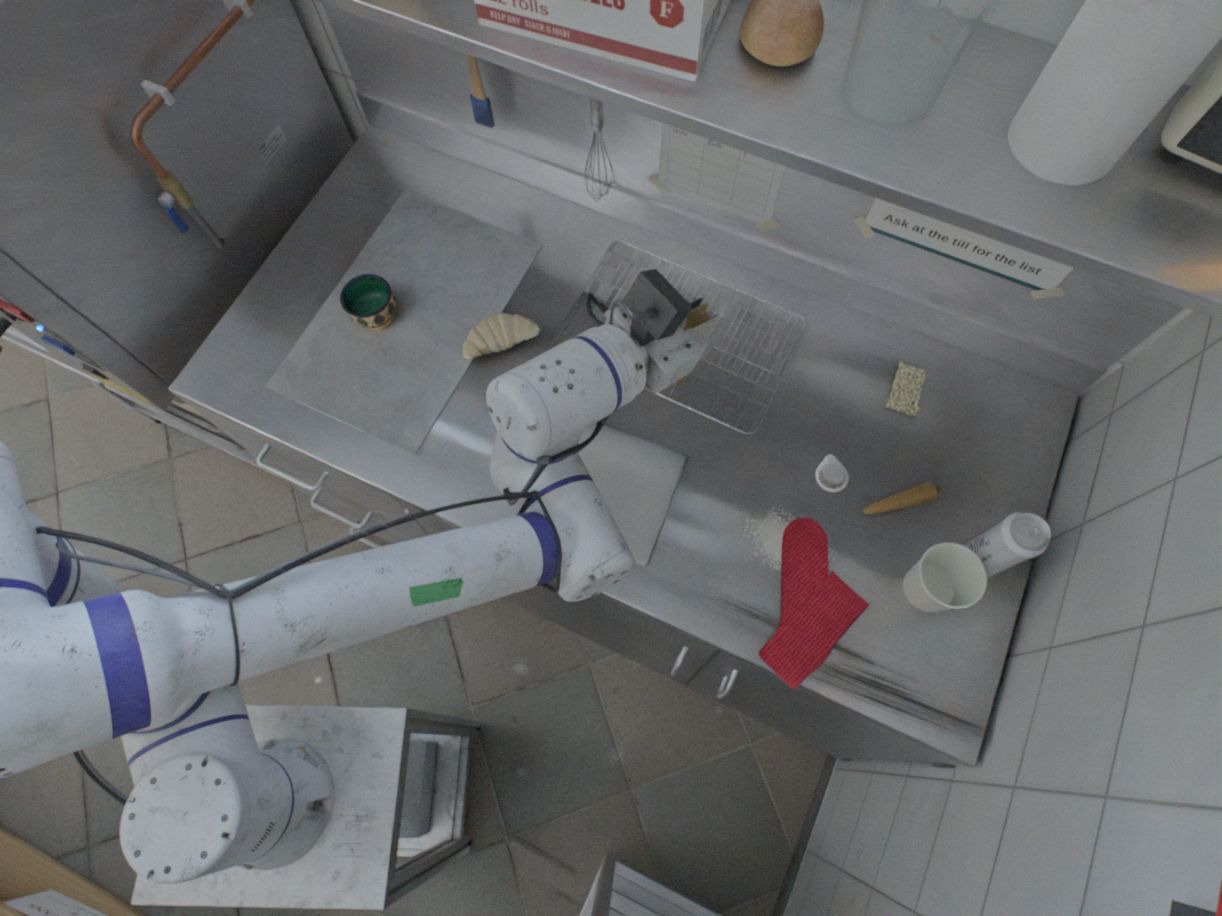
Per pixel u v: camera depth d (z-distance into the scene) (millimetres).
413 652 2026
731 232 1325
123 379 1284
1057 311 1162
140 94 1105
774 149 781
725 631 1154
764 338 1319
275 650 642
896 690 1120
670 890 1690
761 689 1341
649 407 1291
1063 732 923
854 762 1693
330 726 1282
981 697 1116
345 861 1208
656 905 1684
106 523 2164
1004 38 830
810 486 1238
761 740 1942
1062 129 709
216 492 2195
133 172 1145
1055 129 715
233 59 1229
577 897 1815
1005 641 1145
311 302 1372
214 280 1383
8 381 2332
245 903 1188
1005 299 1188
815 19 782
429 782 1733
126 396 1920
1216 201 749
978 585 1094
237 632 619
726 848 1851
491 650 2027
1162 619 827
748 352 1308
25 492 2200
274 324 1356
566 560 851
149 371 1329
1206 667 729
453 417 1287
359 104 1497
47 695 525
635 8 755
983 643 1145
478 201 1452
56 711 529
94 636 554
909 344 1332
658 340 906
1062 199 751
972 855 1010
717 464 1253
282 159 1418
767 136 783
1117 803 771
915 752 1204
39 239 1053
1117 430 1126
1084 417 1265
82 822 1883
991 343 1279
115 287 1197
